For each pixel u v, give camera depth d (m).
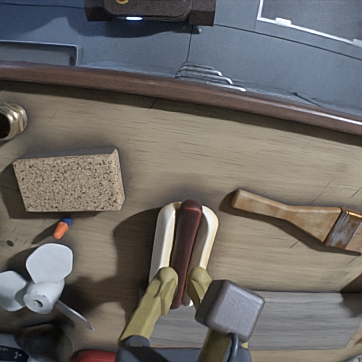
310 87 1.144
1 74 0.255
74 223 0.341
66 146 0.301
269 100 0.263
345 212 0.308
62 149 0.302
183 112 0.283
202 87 0.261
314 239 0.341
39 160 0.280
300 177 0.308
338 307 0.368
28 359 0.410
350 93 1.144
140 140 0.296
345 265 0.358
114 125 0.290
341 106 0.965
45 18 1.057
